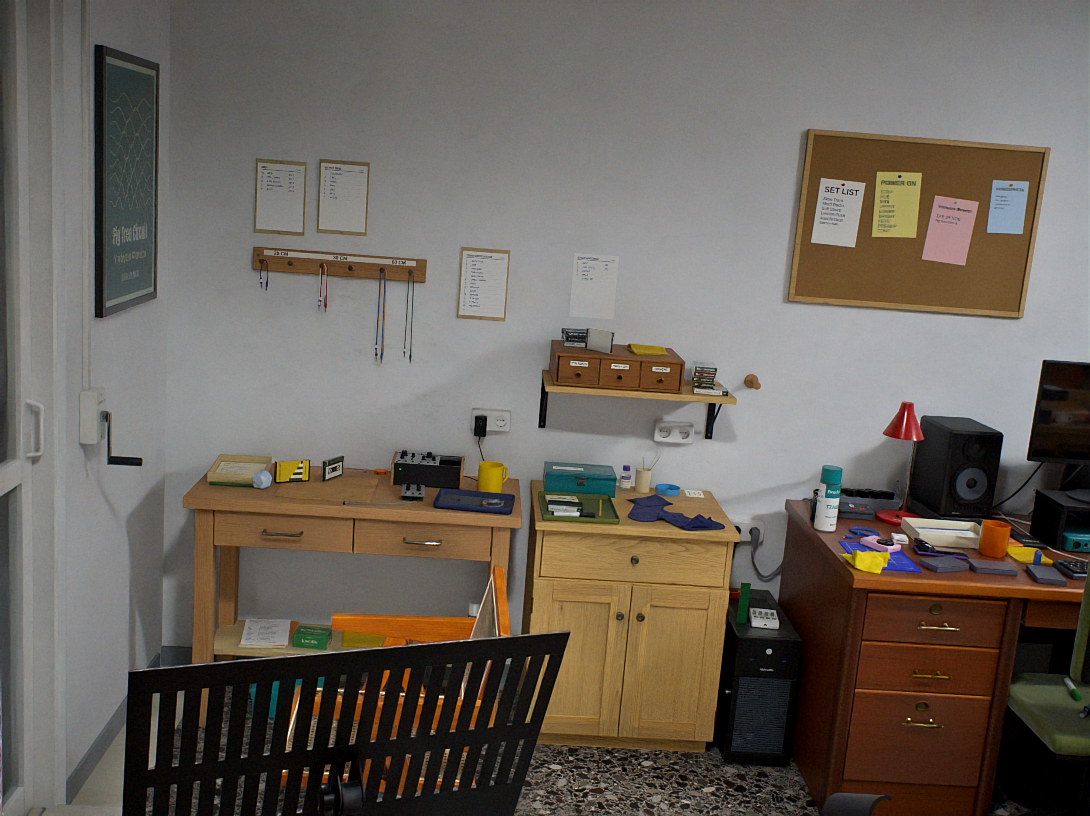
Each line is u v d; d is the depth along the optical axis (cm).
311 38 359.6
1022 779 344.5
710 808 333.3
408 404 383.9
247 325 376.4
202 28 357.7
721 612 351.4
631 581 350.0
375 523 345.6
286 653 368.3
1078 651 299.4
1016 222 379.1
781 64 367.1
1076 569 329.8
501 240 374.4
